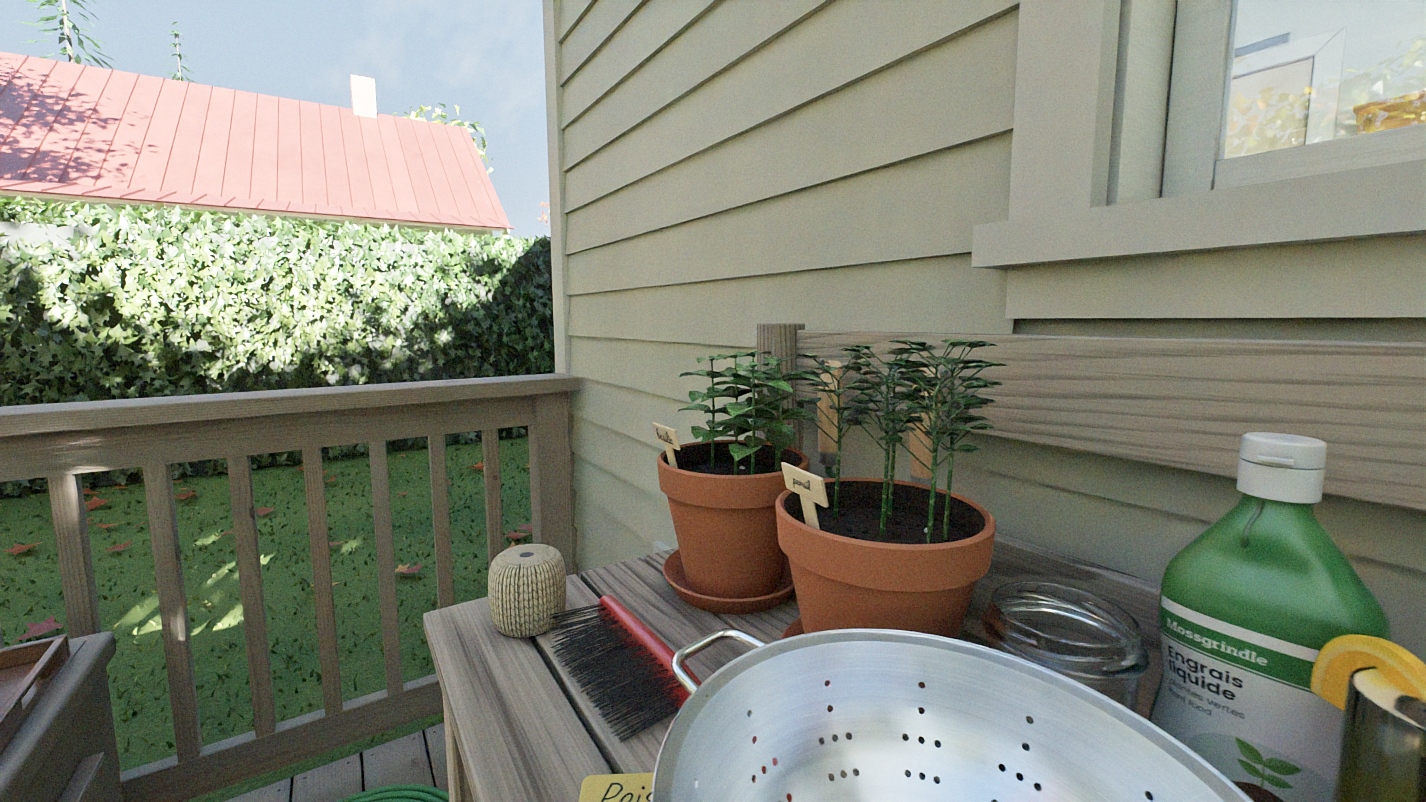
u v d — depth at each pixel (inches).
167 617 45.80
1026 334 20.79
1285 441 11.92
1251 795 12.38
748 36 34.63
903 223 26.31
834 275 30.43
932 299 25.40
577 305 62.45
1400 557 14.41
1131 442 17.90
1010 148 22.21
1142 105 20.17
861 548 15.36
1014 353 20.80
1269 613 11.96
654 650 18.43
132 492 144.71
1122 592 18.39
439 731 60.17
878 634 13.70
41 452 41.13
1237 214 15.35
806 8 30.36
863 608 16.01
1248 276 16.08
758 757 12.19
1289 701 11.84
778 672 12.93
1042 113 20.22
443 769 55.09
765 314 35.20
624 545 55.78
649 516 50.72
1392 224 13.13
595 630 20.72
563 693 18.41
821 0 29.42
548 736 16.48
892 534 18.52
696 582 24.19
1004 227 20.65
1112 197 19.94
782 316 33.86
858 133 28.19
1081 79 19.12
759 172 34.73
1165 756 10.02
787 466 17.04
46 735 30.90
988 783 12.14
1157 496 18.66
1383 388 13.51
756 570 23.35
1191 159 20.67
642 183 48.05
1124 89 19.43
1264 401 15.26
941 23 23.96
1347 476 14.09
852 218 28.92
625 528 55.70
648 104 45.64
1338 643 10.67
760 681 12.65
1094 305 19.38
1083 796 11.06
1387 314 14.01
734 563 23.06
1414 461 13.19
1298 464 11.77
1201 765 9.64
